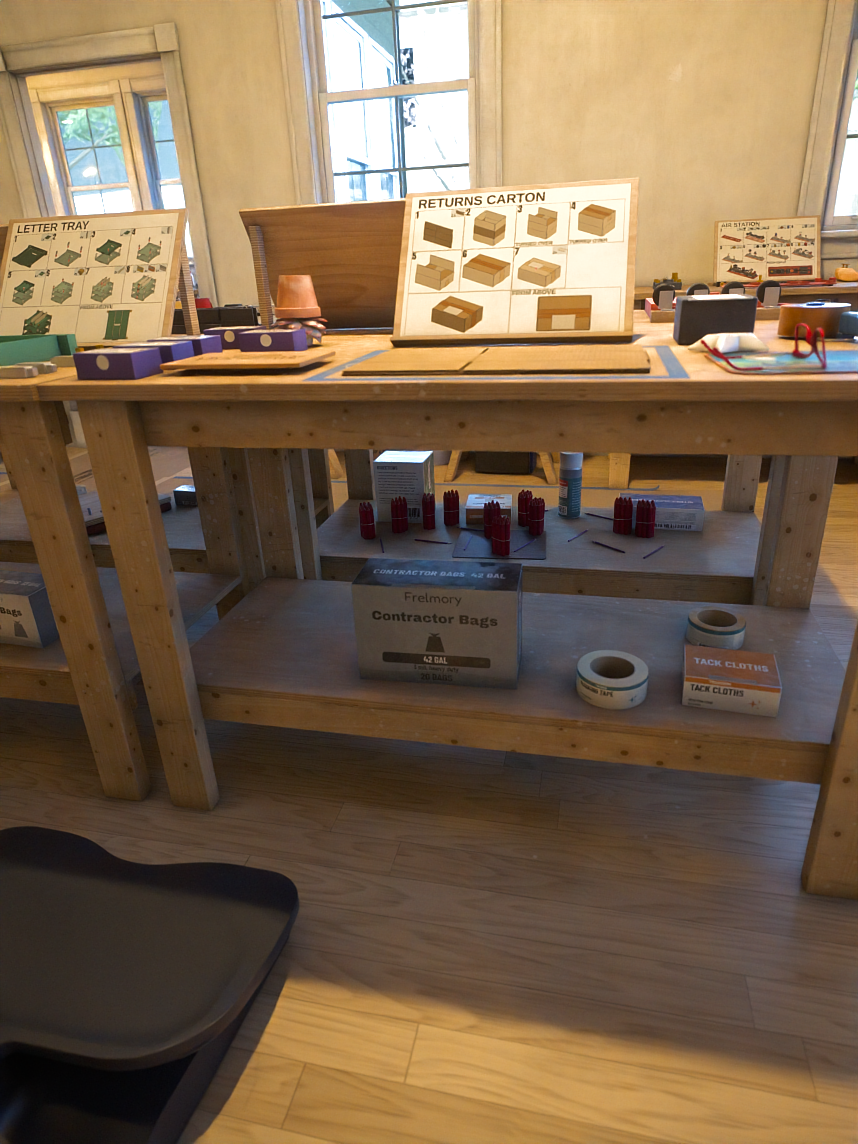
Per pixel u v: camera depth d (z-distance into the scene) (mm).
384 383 961
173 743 1378
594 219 1313
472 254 1354
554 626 1507
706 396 878
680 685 1282
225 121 3625
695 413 963
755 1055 956
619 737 1194
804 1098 905
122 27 3557
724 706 1202
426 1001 1045
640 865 1262
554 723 1212
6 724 1743
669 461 3705
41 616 1496
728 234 3245
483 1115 902
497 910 1186
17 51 3697
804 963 1076
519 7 3170
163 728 1368
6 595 1474
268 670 1388
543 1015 1018
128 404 1116
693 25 3061
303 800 1451
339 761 1561
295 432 1103
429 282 1364
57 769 1575
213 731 1682
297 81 3470
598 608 1576
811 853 1172
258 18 3410
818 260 3144
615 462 3259
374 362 1108
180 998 927
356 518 2206
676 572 1737
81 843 1243
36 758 1614
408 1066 961
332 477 3653
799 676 1294
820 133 3100
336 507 3217
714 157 3232
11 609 1487
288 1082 948
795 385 852
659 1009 1020
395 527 2060
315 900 1220
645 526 1944
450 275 1357
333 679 1348
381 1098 926
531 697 1266
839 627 2020
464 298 1343
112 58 3623
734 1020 1001
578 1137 875
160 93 7172
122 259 1524
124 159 7426
